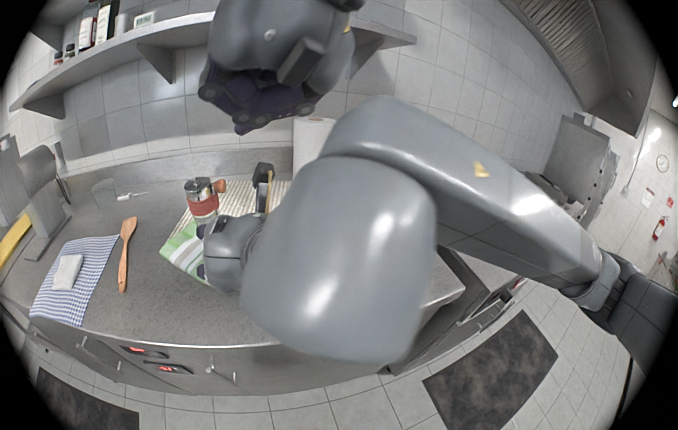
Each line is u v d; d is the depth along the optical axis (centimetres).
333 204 6.9
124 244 34.9
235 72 10.9
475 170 9.7
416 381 84.0
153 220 45.8
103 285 24.4
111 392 35.2
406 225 7.0
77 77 23.0
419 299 7.0
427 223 7.9
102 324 17.9
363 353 5.2
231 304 31.5
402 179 7.7
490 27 65.2
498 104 93.8
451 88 81.5
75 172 44.1
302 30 9.1
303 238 6.6
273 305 5.7
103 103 39.8
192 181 34.3
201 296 31.2
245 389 51.4
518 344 92.5
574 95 114.7
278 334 5.3
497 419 51.5
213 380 42.3
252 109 14.8
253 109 14.9
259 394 60.5
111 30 21.1
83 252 27.9
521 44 73.0
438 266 44.7
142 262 33.3
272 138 73.6
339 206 6.8
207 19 27.2
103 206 45.5
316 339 5.0
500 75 83.0
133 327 21.0
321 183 7.6
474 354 93.7
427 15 59.3
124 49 24.8
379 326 5.6
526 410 48.7
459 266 48.1
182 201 55.8
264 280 6.4
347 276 5.8
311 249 6.3
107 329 17.8
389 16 57.8
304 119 57.0
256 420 59.4
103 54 20.4
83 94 32.4
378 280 5.9
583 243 10.4
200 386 45.8
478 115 94.2
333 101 72.6
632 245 102.2
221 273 15.0
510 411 52.7
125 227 40.0
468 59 74.4
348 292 5.6
